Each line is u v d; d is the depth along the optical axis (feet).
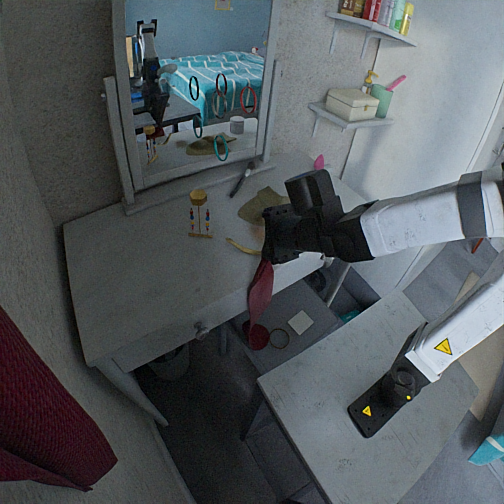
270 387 1.465
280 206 1.620
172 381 3.691
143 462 1.793
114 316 1.621
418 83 2.734
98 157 2.031
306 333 2.866
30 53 1.138
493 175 0.632
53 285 1.574
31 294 1.115
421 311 5.000
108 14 1.340
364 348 1.679
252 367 4.000
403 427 1.328
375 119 3.046
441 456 3.072
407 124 3.115
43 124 1.544
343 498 1.064
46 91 1.410
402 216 0.929
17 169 1.308
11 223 1.065
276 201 2.589
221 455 3.096
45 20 1.054
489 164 3.796
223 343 3.779
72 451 0.488
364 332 1.761
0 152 1.013
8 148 1.158
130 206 2.270
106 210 2.273
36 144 1.592
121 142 1.884
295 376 1.522
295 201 1.311
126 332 1.564
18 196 1.258
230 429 3.349
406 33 2.320
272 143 3.171
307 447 1.252
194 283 1.879
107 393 1.869
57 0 1.010
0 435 0.265
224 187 2.663
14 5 0.778
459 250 6.508
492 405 3.572
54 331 1.283
